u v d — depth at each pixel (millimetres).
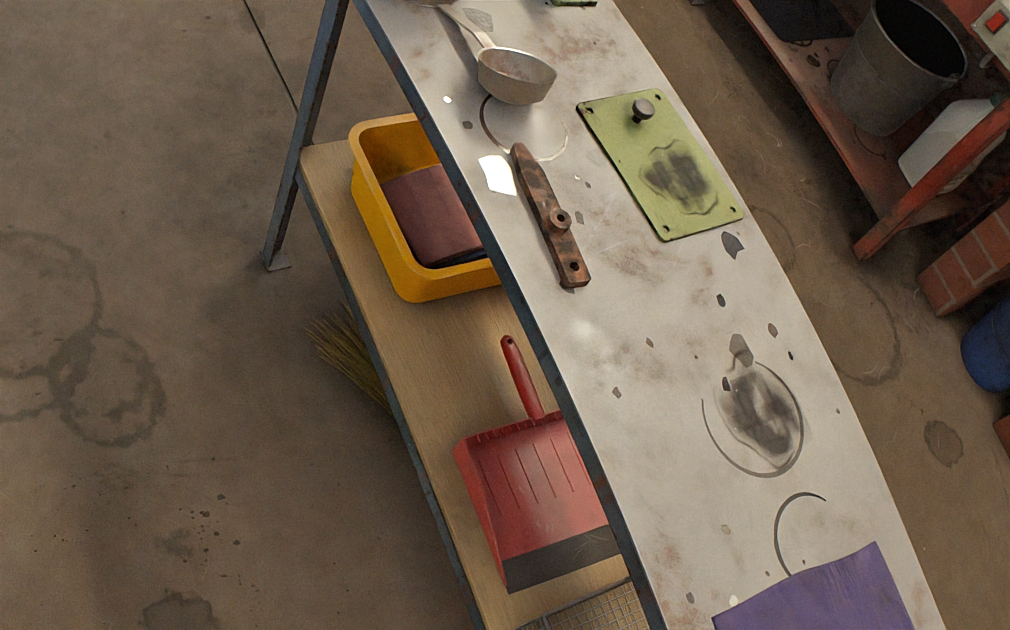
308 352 1729
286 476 1624
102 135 1928
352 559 1564
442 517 1277
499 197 986
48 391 1677
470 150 1012
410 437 1330
